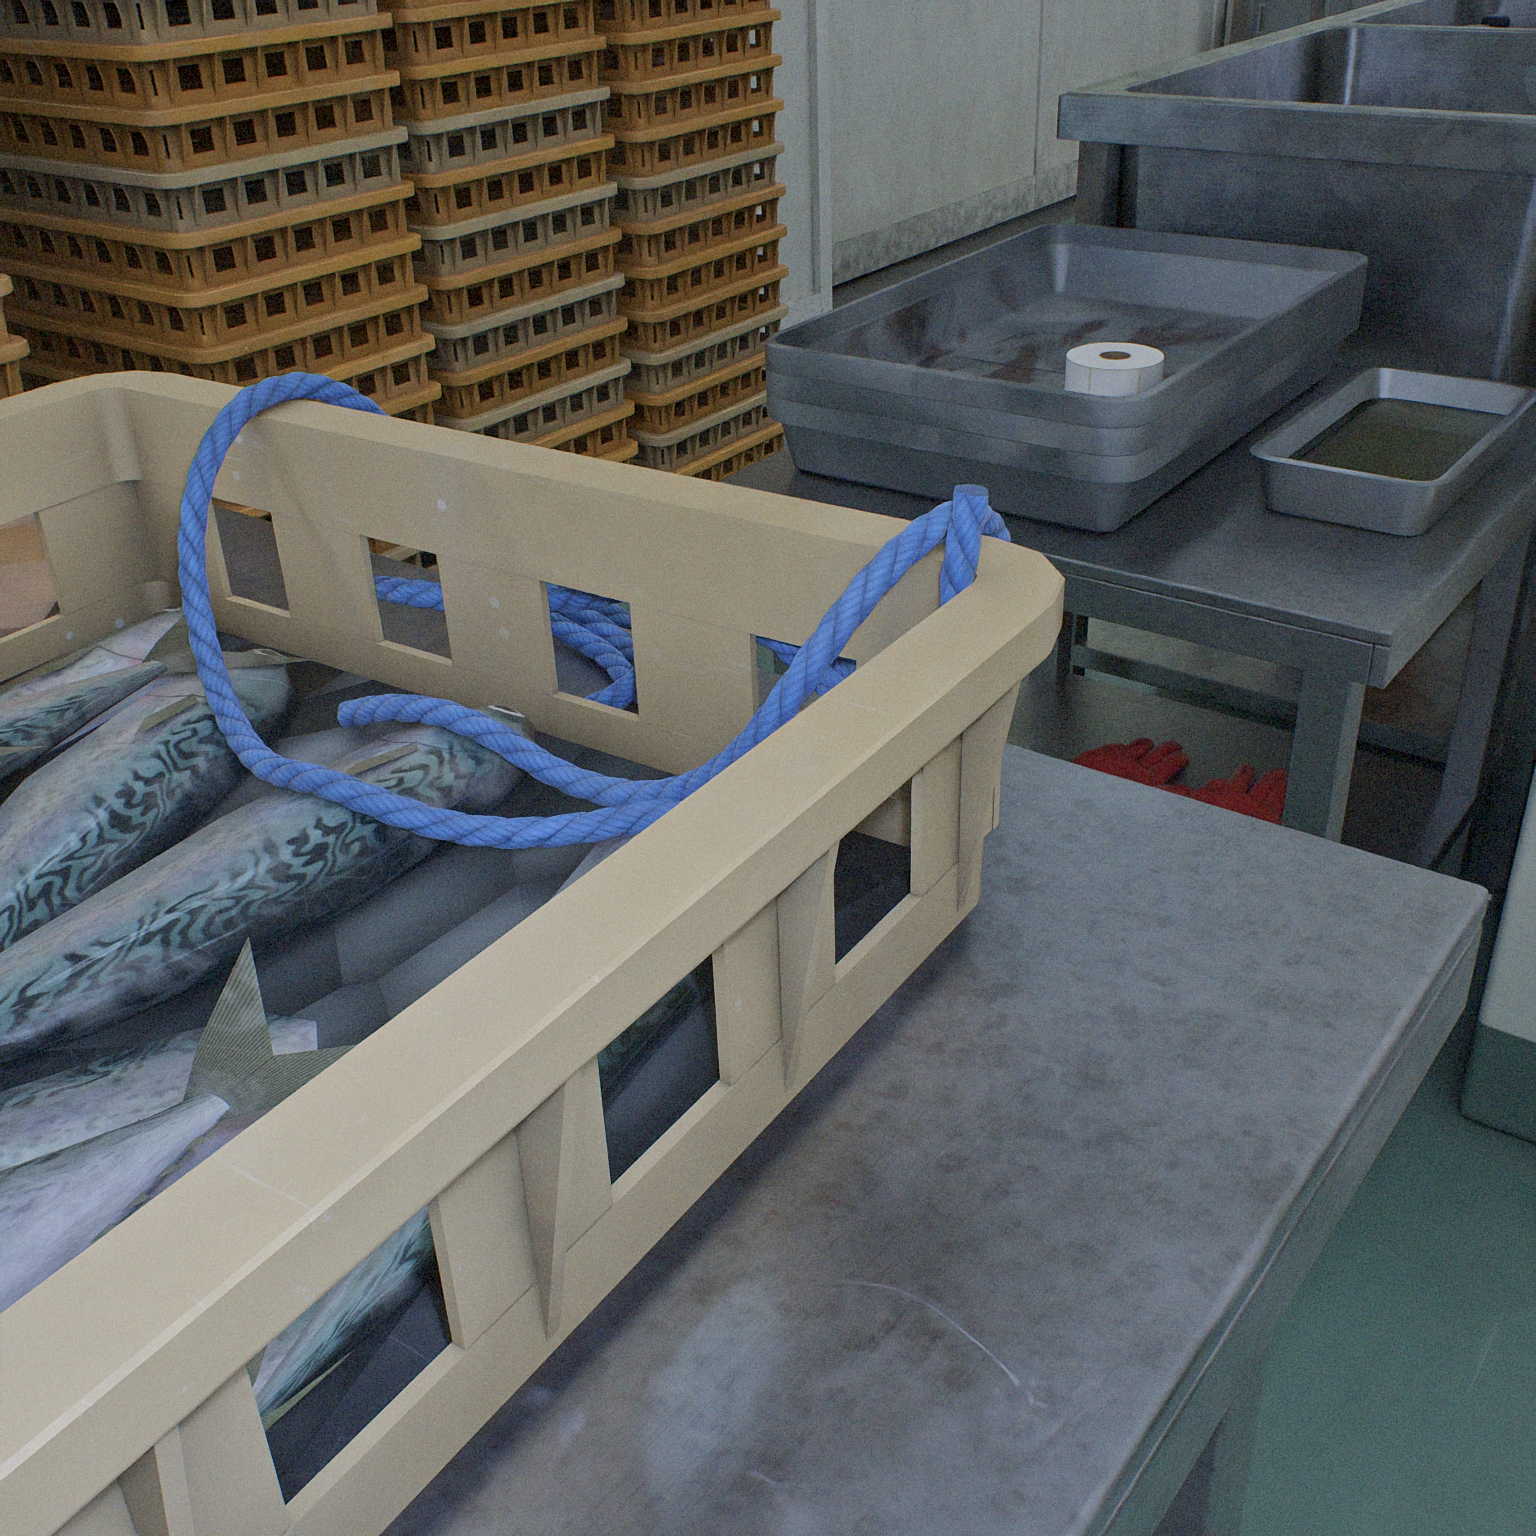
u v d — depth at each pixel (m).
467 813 0.483
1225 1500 0.566
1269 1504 1.251
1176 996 0.434
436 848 0.477
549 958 0.281
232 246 2.077
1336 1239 1.480
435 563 2.550
